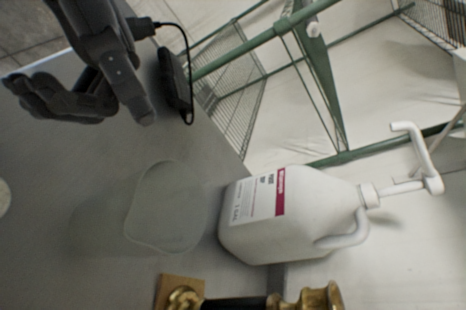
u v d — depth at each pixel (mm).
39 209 257
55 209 268
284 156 952
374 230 559
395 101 858
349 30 1536
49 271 247
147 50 477
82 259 275
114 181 336
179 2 1603
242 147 1126
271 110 1332
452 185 545
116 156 350
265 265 588
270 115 1291
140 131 400
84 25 167
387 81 974
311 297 258
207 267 429
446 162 593
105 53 172
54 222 264
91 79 218
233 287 469
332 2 501
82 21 166
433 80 838
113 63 174
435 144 540
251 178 519
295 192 433
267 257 481
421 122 727
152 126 426
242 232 445
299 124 1073
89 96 180
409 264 475
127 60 182
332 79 1080
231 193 520
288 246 439
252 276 530
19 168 253
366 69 1133
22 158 258
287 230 410
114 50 175
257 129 1247
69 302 253
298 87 1376
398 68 1003
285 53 1686
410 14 1218
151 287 332
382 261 503
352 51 1366
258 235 434
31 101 169
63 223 270
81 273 270
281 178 472
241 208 474
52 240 257
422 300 426
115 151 351
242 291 487
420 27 1169
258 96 1517
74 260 268
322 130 952
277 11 1540
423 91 823
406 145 692
